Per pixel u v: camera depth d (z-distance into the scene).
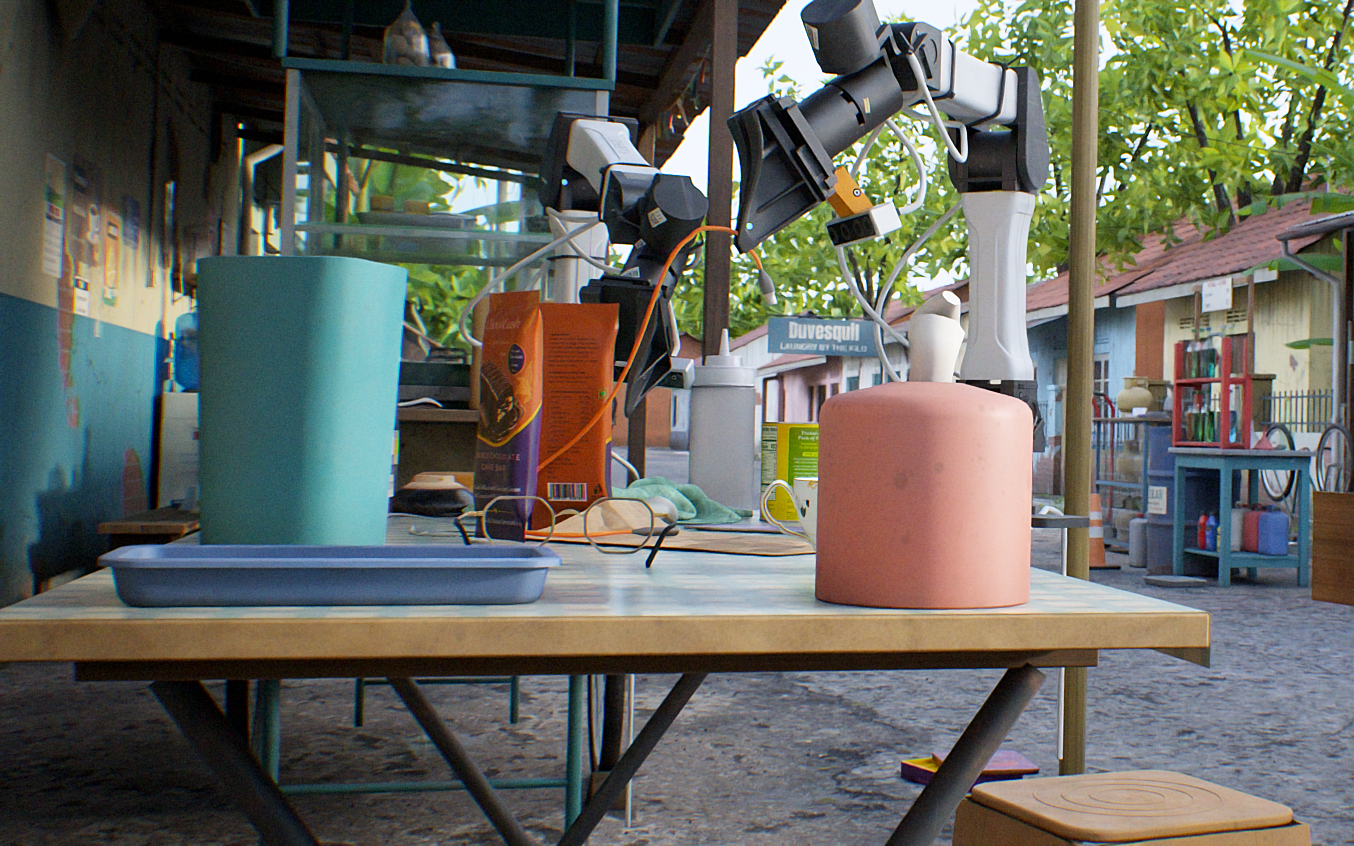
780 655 1.041
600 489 1.563
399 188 16.381
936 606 0.966
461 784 3.392
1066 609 0.985
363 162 15.865
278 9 3.302
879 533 0.970
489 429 1.447
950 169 1.899
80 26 6.404
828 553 0.993
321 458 1.087
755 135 1.556
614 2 3.474
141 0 8.007
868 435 0.975
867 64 1.604
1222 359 10.177
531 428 1.424
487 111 3.726
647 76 8.081
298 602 0.908
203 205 10.035
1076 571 2.598
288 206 3.304
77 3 6.303
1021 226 1.899
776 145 1.564
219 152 10.315
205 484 1.100
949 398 0.976
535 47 8.019
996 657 1.077
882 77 1.617
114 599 0.924
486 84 3.430
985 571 0.978
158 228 8.640
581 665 1.010
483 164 11.795
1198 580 10.187
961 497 0.971
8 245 5.872
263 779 0.986
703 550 1.399
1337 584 2.443
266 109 10.386
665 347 1.832
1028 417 1.012
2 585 5.917
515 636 0.885
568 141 2.098
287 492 1.084
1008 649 0.956
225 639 0.848
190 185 9.557
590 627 0.895
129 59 7.784
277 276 1.081
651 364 1.822
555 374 1.561
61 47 6.516
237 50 8.519
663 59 7.951
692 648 0.909
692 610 0.935
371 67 3.342
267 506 1.083
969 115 1.831
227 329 1.087
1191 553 10.834
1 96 5.721
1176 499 10.814
